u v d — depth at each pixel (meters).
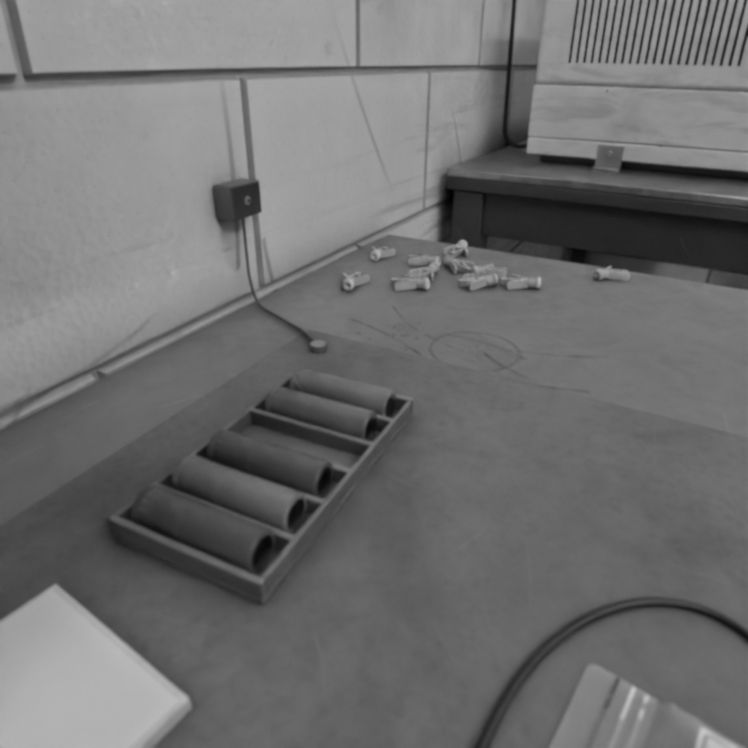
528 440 0.360
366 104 0.685
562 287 0.608
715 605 0.250
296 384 0.383
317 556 0.276
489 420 0.380
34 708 0.203
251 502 0.279
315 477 0.294
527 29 1.132
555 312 0.547
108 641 0.227
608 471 0.333
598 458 0.344
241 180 0.515
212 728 0.204
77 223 0.398
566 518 0.299
